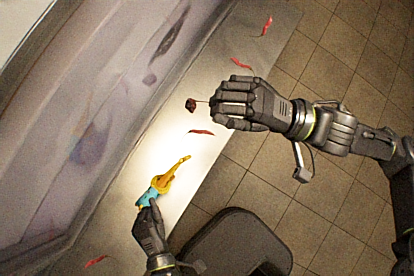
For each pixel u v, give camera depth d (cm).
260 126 42.4
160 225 64.3
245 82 42.9
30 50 19.3
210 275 132.5
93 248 83.4
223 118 39.6
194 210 160.5
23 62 19.3
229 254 135.0
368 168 175.8
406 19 199.5
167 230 86.8
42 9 17.8
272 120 42.2
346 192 171.8
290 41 181.6
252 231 137.7
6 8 14.4
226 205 162.8
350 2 193.3
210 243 134.8
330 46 184.9
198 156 91.0
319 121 44.0
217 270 133.2
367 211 171.8
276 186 167.4
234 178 165.4
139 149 89.3
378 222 171.7
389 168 61.4
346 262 165.6
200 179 90.1
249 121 42.0
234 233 136.7
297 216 166.3
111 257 83.6
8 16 15.0
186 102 91.3
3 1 13.8
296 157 46.8
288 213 166.0
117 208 86.0
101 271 82.6
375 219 171.7
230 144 167.9
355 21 191.1
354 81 183.3
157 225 64.1
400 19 198.4
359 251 167.5
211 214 161.2
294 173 46.7
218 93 41.6
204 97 93.8
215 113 41.8
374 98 183.5
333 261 164.8
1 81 18.0
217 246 134.9
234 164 166.5
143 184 87.9
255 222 138.5
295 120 43.6
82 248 82.9
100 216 85.1
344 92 181.1
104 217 85.2
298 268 162.0
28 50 19.1
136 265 84.2
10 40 16.5
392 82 187.6
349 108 179.9
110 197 86.3
